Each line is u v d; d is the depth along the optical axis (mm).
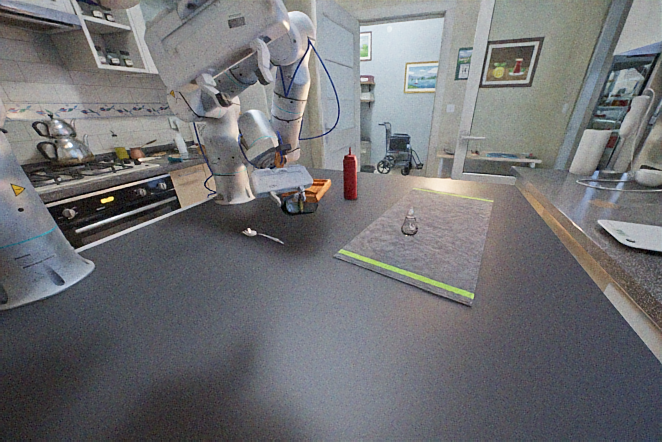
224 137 852
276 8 285
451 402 311
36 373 348
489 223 776
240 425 290
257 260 598
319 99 2212
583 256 760
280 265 579
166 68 329
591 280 523
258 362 361
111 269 569
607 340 390
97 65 1381
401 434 281
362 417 296
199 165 1790
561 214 844
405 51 4256
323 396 318
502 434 280
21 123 1351
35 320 434
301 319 432
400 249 635
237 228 755
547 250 631
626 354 368
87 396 320
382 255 610
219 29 302
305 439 277
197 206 923
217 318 436
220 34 304
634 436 278
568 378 337
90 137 1626
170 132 2103
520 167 1444
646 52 1077
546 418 294
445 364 356
